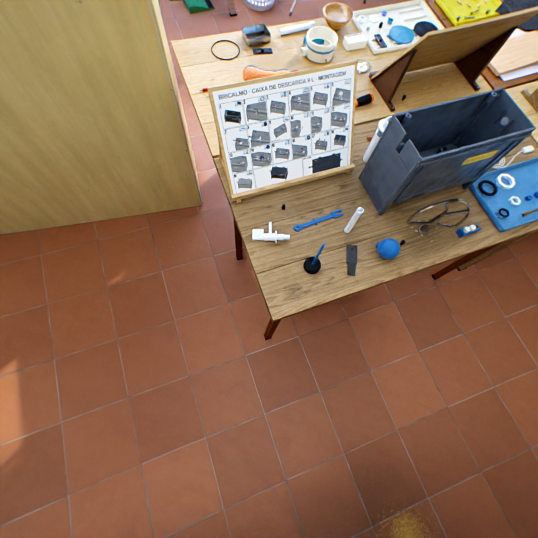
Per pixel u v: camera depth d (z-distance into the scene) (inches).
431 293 71.21
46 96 42.46
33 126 46.09
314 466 56.93
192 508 53.31
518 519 56.78
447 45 42.59
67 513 51.95
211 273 68.79
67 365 59.80
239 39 50.37
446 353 66.44
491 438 61.11
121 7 35.21
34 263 66.48
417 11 56.27
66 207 64.30
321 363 63.66
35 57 38.05
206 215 73.91
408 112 32.65
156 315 64.54
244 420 58.75
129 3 35.03
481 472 58.88
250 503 54.17
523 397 64.42
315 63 49.78
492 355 67.09
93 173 57.12
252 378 61.58
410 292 70.88
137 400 58.55
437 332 67.97
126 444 55.89
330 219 39.55
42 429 55.83
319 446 58.16
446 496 56.97
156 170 60.04
